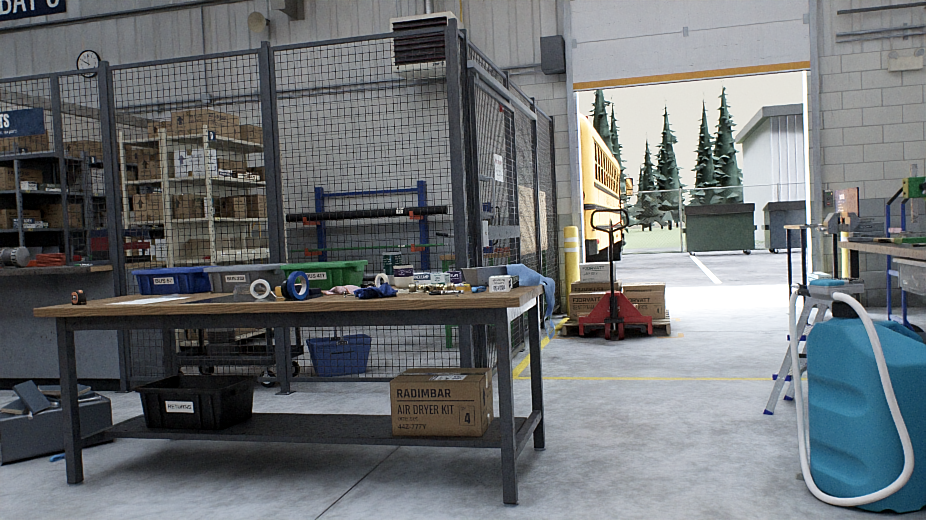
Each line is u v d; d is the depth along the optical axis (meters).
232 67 10.295
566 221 9.248
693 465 3.272
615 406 4.396
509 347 2.867
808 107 8.505
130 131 10.009
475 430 3.165
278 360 5.219
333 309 2.963
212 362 5.501
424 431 3.209
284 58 10.077
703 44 8.678
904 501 2.637
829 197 8.444
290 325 3.085
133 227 9.318
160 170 7.409
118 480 3.442
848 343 2.695
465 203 4.857
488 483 3.164
